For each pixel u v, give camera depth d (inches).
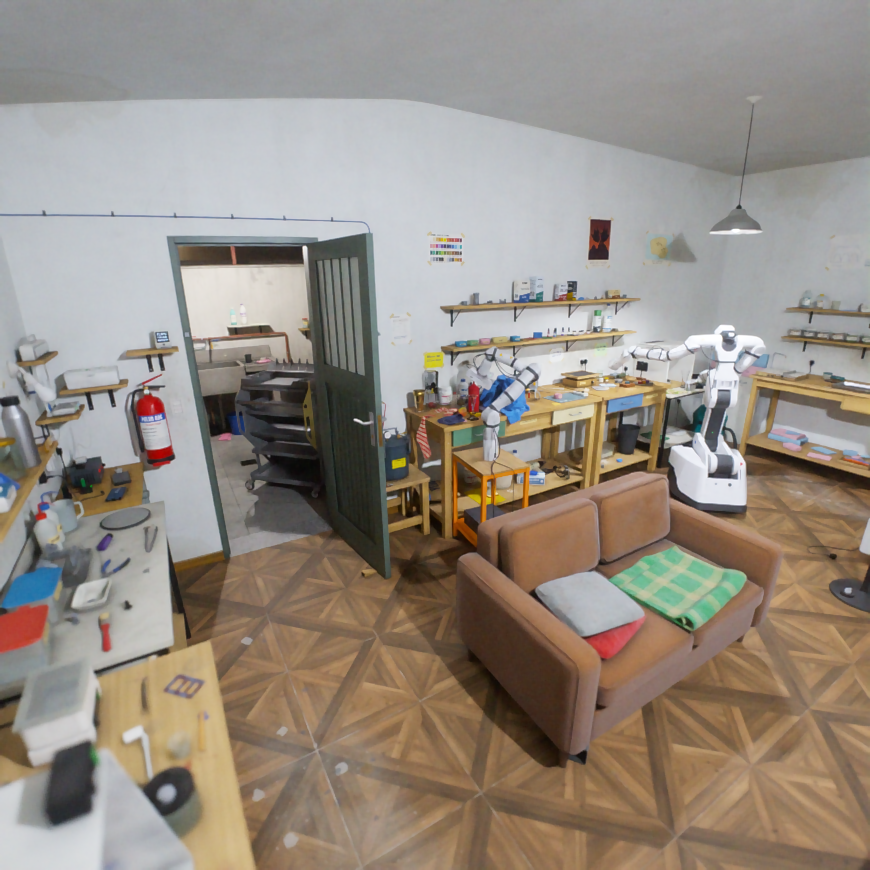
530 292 149.44
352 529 126.90
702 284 197.92
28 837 22.45
